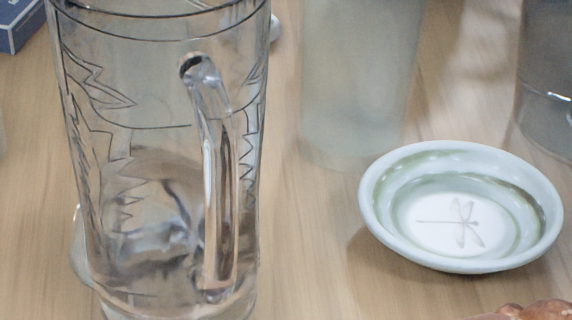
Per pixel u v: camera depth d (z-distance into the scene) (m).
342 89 0.617
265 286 0.498
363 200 0.508
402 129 0.590
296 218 0.534
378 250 0.518
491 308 0.491
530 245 0.501
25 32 0.641
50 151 0.570
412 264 0.511
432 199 0.533
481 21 0.675
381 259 0.513
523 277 0.506
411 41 0.657
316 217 0.535
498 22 0.675
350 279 0.503
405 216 0.523
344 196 0.547
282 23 0.669
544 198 0.518
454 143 0.542
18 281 0.498
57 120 0.590
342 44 0.652
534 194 0.524
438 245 0.508
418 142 0.582
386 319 0.485
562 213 0.504
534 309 0.419
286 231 0.527
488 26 0.671
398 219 0.520
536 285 0.503
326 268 0.508
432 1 0.692
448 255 0.503
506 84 0.624
